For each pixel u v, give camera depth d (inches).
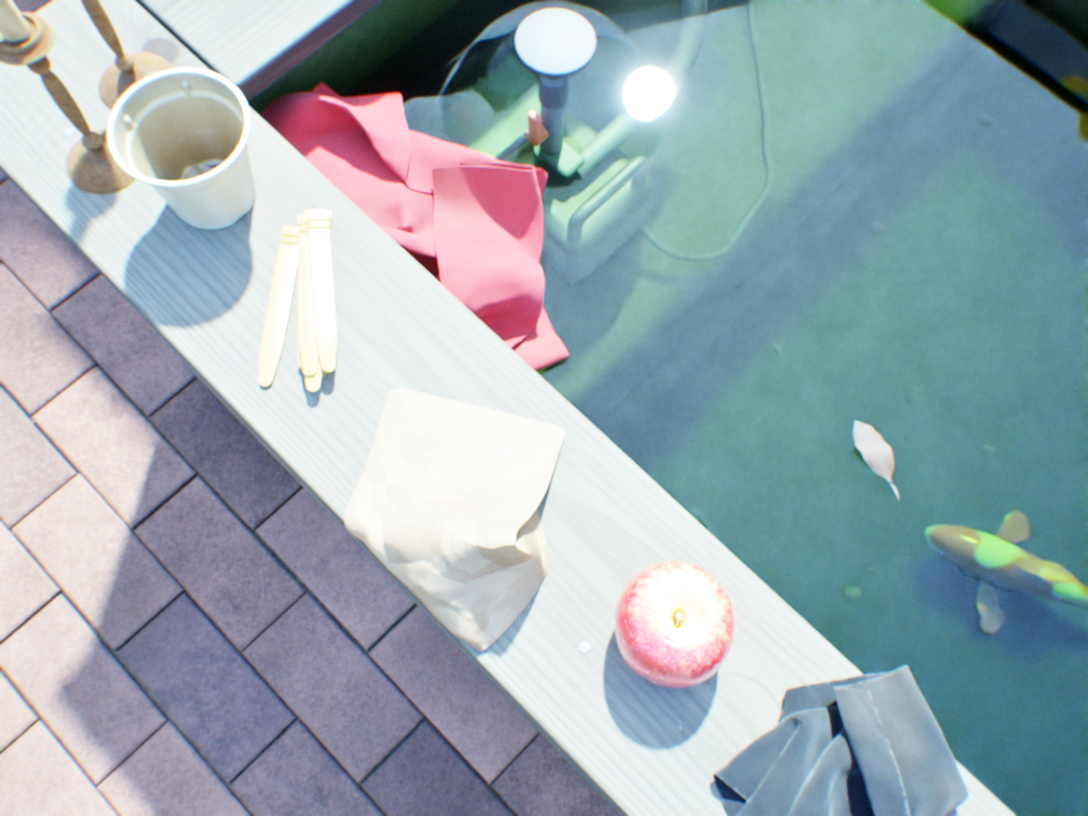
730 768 23.69
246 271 28.63
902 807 22.42
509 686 24.84
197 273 28.58
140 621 46.80
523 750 45.53
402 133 33.21
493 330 31.51
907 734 24.18
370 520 24.91
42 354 51.30
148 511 48.64
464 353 27.87
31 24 24.75
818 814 22.85
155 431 50.02
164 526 48.38
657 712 24.67
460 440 26.34
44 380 50.83
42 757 44.72
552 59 31.28
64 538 48.10
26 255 53.24
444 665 46.33
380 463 26.30
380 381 27.54
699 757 24.32
